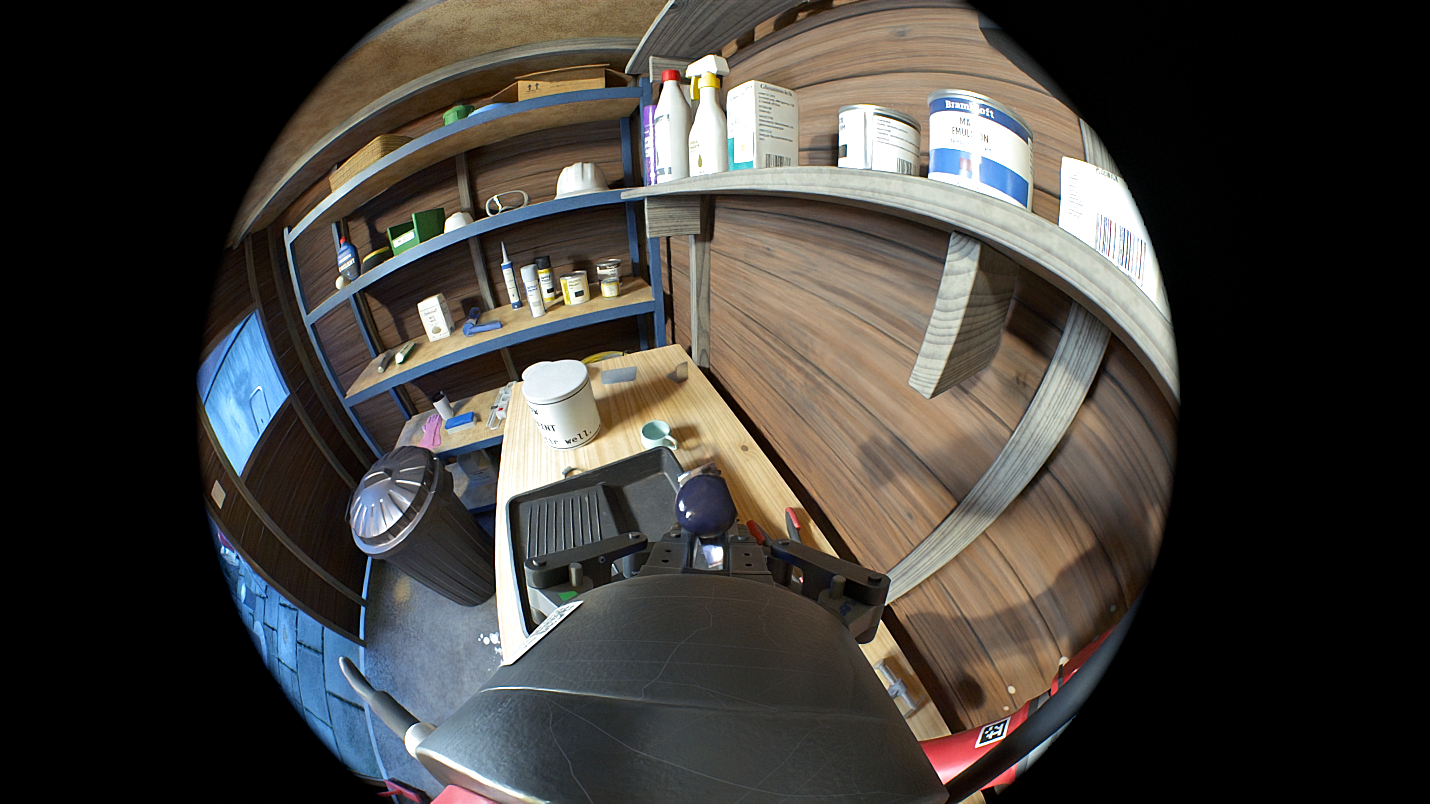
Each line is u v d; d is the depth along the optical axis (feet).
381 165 1.194
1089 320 0.208
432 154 1.846
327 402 3.049
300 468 2.042
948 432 0.874
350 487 3.455
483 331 3.263
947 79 0.258
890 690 0.781
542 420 2.007
